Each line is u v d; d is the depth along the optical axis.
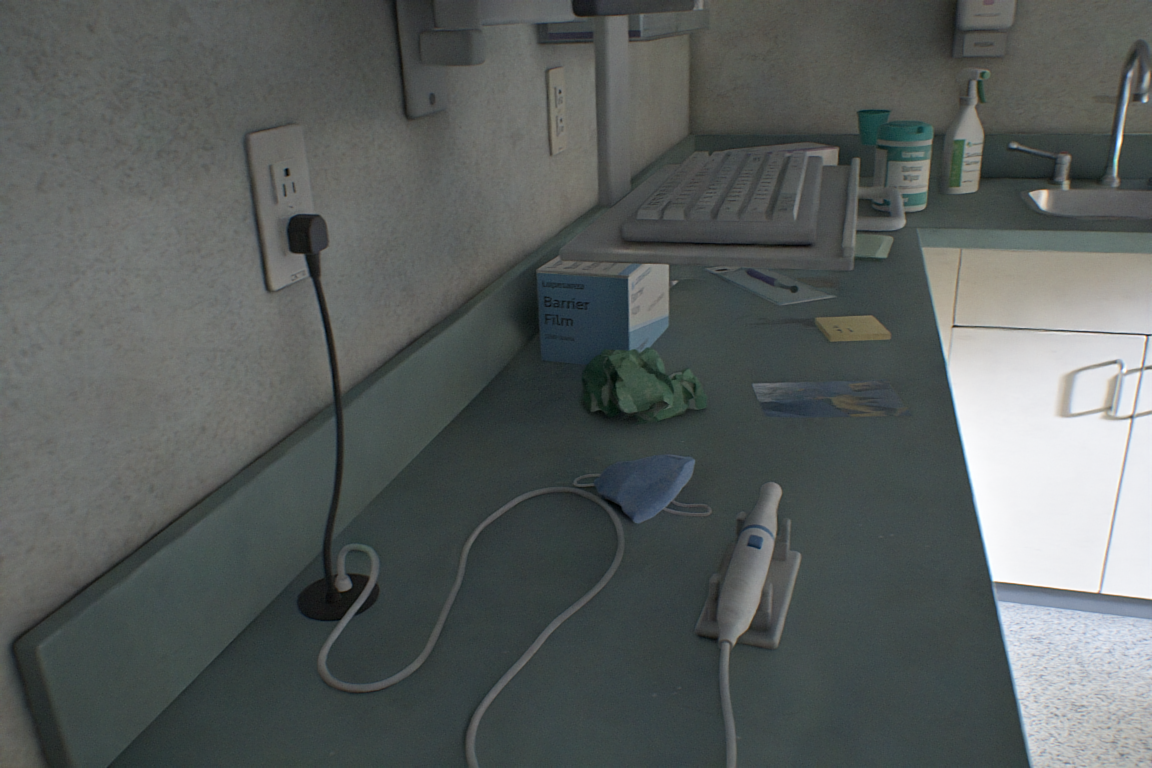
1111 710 1.793
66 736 0.521
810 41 2.259
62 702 0.516
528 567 0.738
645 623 0.665
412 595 0.708
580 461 0.908
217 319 0.653
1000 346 1.845
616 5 0.699
